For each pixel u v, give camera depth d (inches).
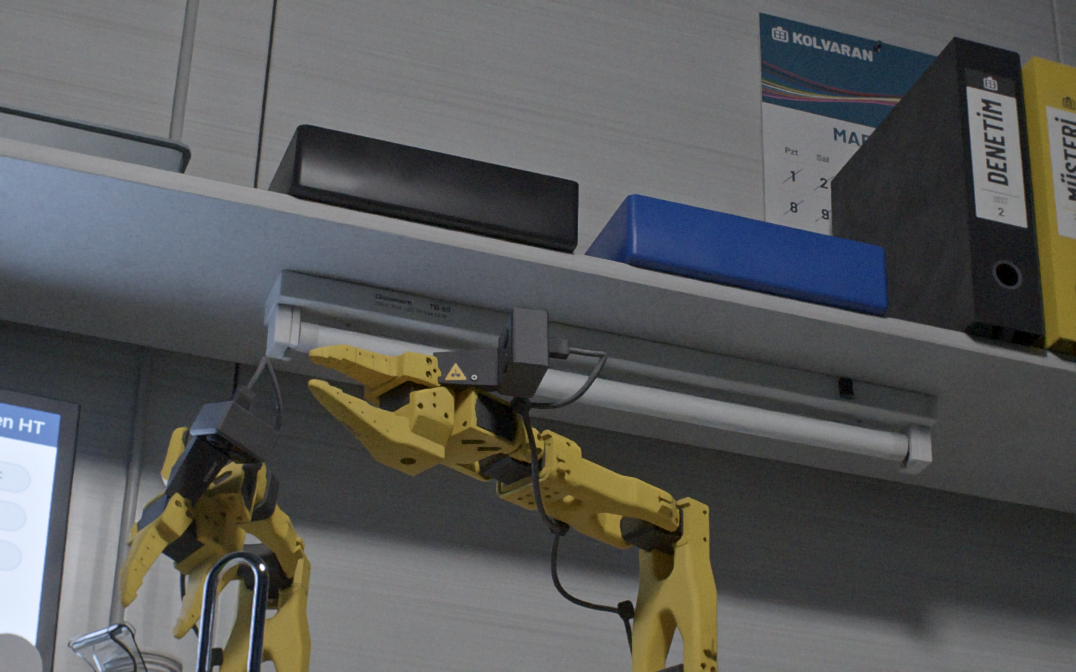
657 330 80.37
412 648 82.79
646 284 77.59
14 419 75.20
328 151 75.02
